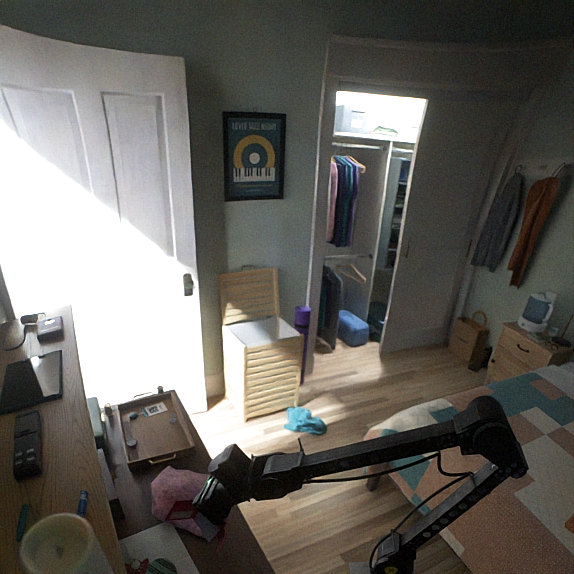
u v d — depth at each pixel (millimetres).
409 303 3153
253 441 2561
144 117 1458
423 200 2502
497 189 2589
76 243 1750
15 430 578
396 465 1941
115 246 1835
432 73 1899
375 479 2167
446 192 2517
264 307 2546
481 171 2489
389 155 2483
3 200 1503
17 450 544
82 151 1472
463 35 1876
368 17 1658
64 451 570
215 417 2743
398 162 2466
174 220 1845
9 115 1314
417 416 1792
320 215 2274
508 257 2781
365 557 1932
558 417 1831
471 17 1850
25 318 910
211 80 1567
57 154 1443
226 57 1534
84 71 1305
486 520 1476
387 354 3426
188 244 1961
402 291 3035
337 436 2597
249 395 2552
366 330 3412
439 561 1896
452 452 1624
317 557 1939
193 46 1472
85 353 2183
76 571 319
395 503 2181
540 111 2310
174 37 1436
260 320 2567
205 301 2420
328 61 1677
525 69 2112
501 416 537
